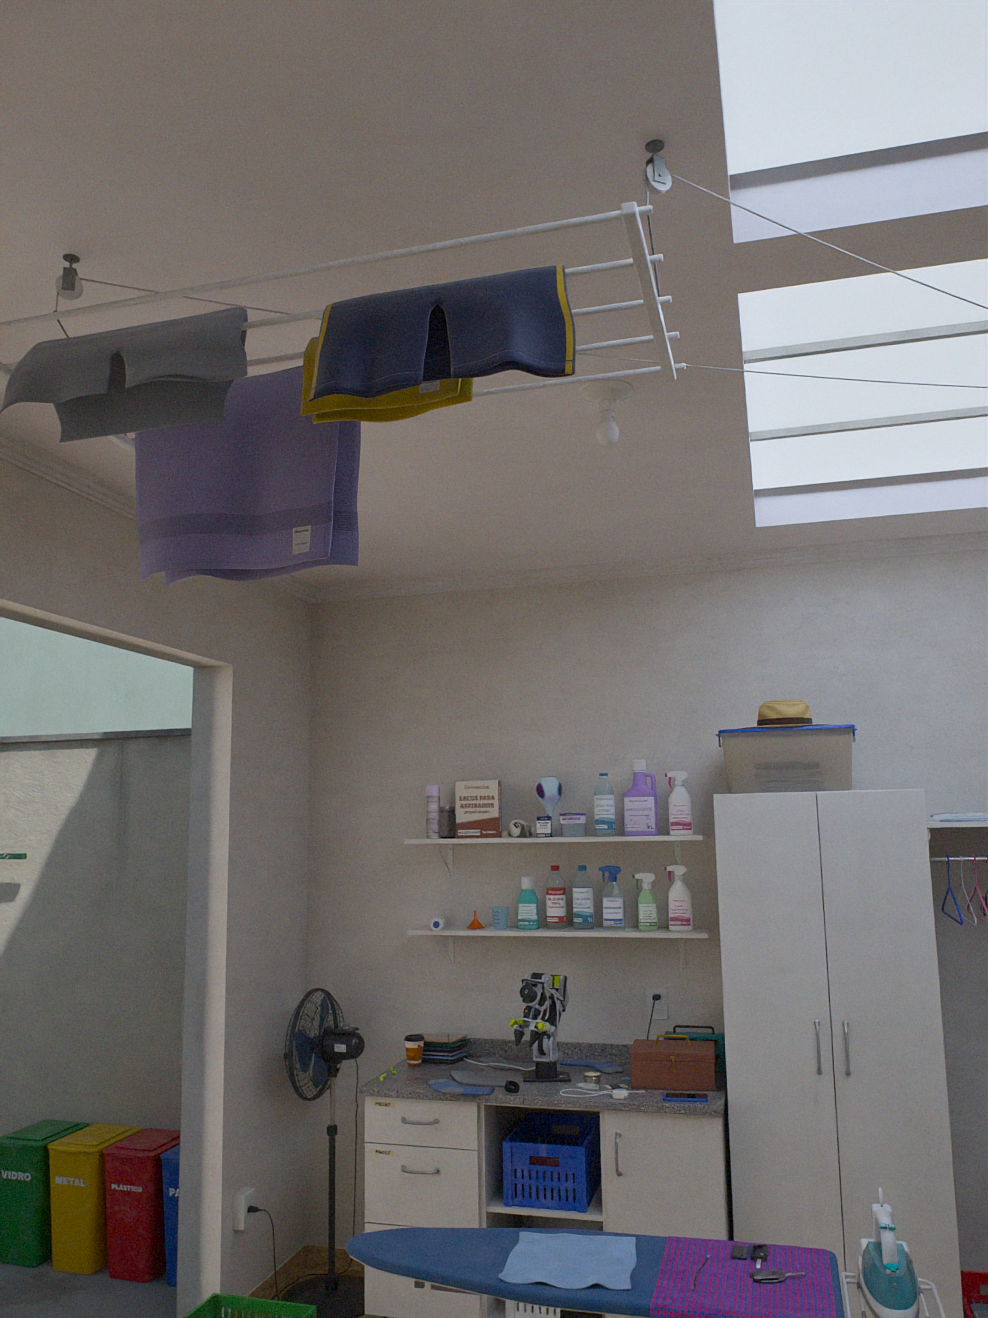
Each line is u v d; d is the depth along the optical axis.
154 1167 4.162
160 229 1.874
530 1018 3.723
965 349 2.734
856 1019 3.409
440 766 4.465
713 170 1.731
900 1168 3.301
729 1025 3.516
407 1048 4.023
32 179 1.717
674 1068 3.593
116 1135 4.409
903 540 4.033
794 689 4.108
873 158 1.904
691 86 1.528
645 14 1.388
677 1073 3.604
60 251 1.937
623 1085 3.670
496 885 4.314
